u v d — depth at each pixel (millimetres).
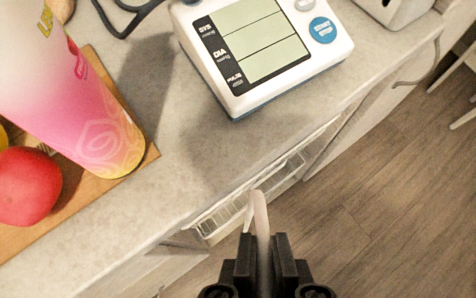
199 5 220
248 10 224
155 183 224
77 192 218
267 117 244
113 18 301
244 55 218
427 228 1034
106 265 200
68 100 124
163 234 211
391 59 266
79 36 293
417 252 1001
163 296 979
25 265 200
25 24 88
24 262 201
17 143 237
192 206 215
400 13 254
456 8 316
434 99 1265
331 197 1101
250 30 221
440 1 285
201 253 739
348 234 1042
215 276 1002
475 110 1035
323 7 234
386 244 1020
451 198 1075
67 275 197
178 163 230
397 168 1137
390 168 1139
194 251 642
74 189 219
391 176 1125
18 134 241
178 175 226
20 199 168
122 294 420
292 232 1054
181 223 219
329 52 229
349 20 288
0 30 80
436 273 964
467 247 992
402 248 1010
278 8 228
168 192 220
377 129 1211
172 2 223
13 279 195
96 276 197
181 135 240
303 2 229
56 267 199
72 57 119
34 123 122
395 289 954
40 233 205
